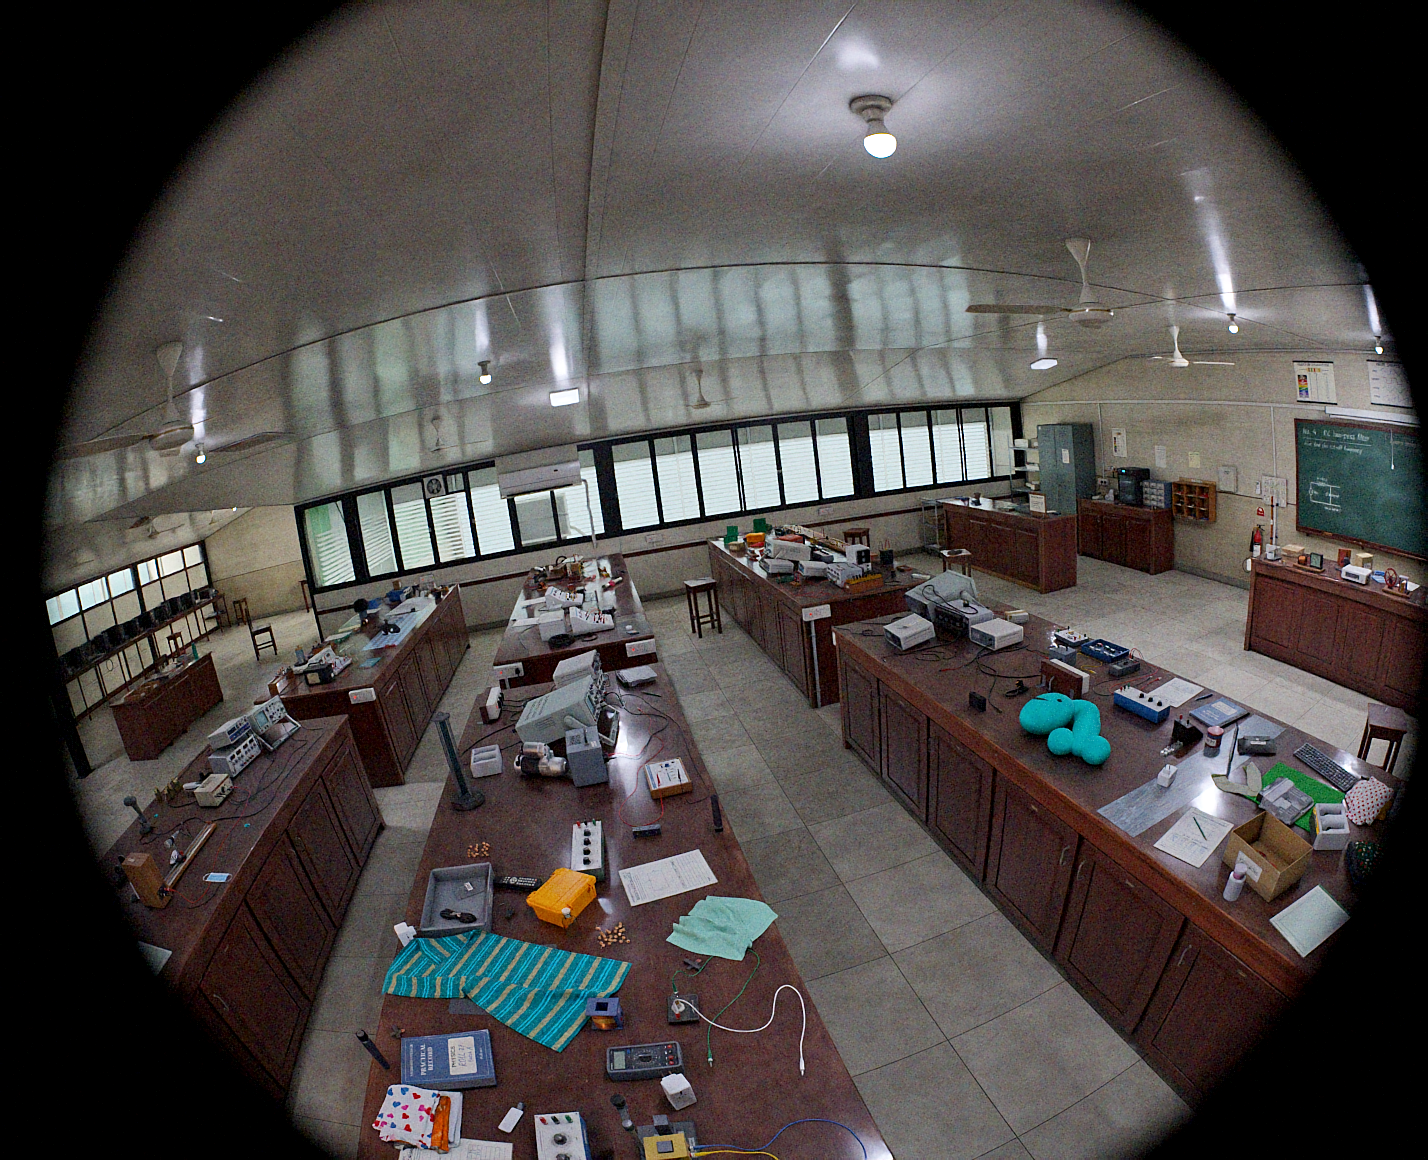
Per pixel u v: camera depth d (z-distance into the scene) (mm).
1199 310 3417
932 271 2893
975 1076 1702
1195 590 6463
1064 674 2817
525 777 2771
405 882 3238
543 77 844
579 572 7097
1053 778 2188
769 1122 1013
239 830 2196
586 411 7225
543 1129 937
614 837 2260
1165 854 1572
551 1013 1383
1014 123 1137
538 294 2517
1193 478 6786
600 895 1919
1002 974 2201
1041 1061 1669
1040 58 800
